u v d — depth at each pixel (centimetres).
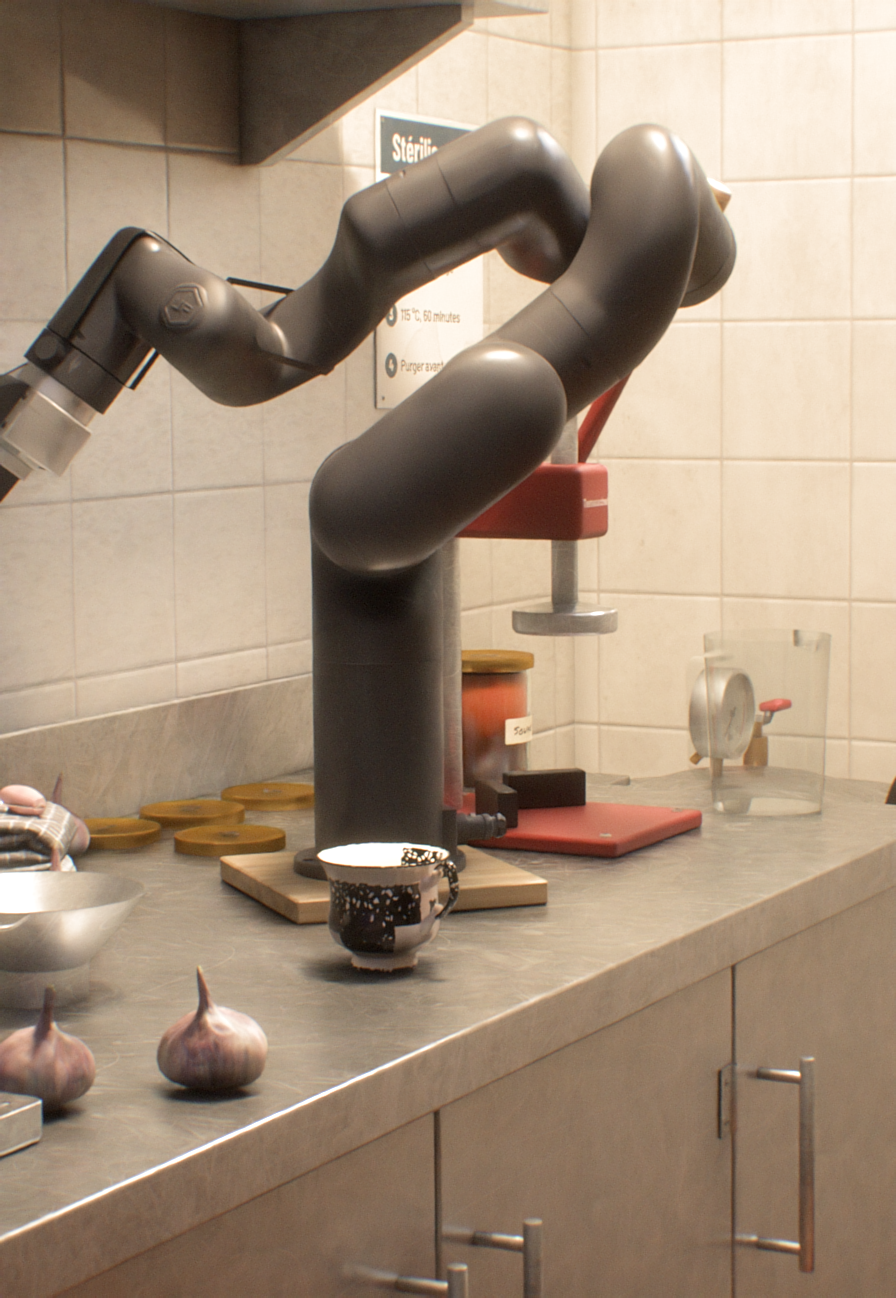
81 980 175.7
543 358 198.5
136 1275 141.1
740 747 284.2
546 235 214.6
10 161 231.1
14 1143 142.3
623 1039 190.1
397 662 204.2
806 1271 210.2
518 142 210.0
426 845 187.3
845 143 304.5
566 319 203.0
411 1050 162.8
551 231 214.4
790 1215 217.8
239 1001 175.4
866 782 300.2
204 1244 146.3
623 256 201.9
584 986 181.3
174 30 250.7
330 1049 163.2
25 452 214.8
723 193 226.5
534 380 196.0
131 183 245.9
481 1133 172.7
